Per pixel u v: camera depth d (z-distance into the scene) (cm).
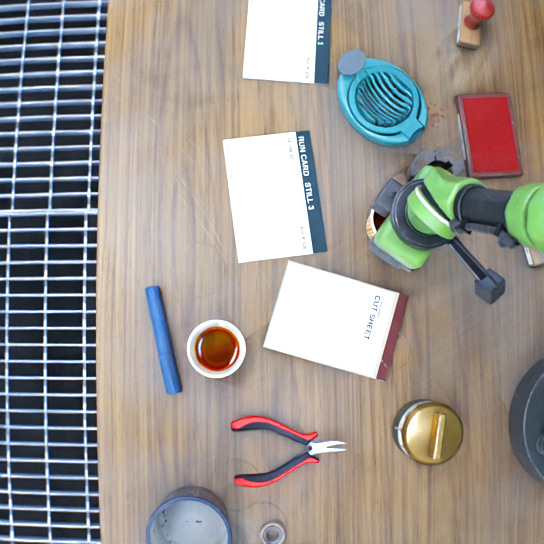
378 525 77.4
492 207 49.6
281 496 77.0
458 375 79.8
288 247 79.6
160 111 80.3
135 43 81.0
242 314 78.7
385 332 78.9
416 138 81.8
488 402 79.8
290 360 78.6
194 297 78.5
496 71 84.0
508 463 79.2
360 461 78.0
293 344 78.0
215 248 79.2
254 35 81.9
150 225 78.9
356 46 82.9
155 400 77.0
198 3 82.0
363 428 78.4
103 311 77.6
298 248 79.7
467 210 52.6
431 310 80.3
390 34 83.4
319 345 78.2
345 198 80.9
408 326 79.9
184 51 81.3
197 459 76.7
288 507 76.9
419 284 80.5
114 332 77.5
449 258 81.1
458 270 81.0
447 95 83.2
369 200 81.1
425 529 77.7
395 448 78.4
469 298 80.8
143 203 79.1
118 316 77.7
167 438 76.7
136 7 81.4
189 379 77.6
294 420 77.9
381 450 78.3
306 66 82.0
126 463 76.1
